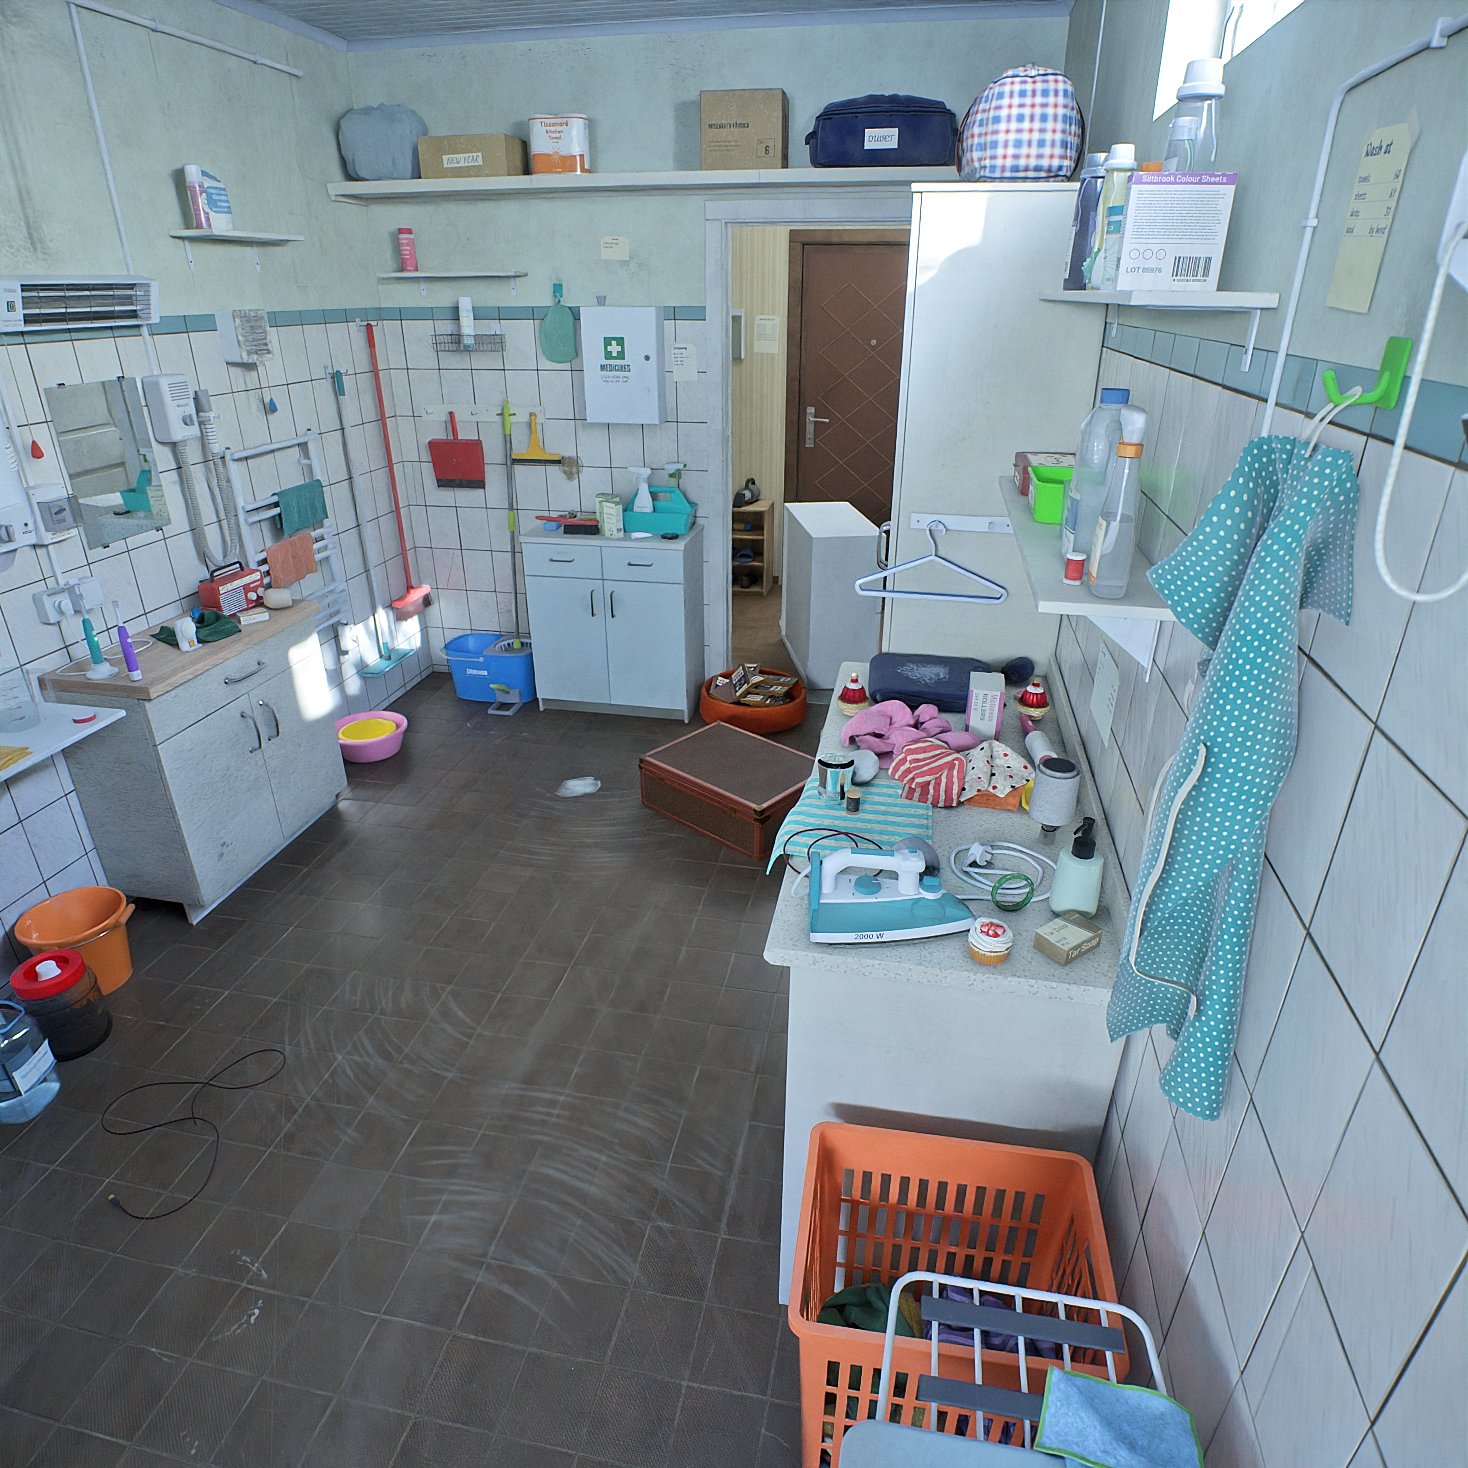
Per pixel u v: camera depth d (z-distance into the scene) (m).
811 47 3.361
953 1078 1.478
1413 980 0.651
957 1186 1.579
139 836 2.776
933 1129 1.533
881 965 1.404
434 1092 2.294
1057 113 2.027
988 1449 0.808
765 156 3.331
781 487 5.981
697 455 4.086
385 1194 2.029
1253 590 0.809
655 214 3.703
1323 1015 0.783
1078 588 1.362
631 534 3.939
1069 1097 1.449
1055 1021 1.392
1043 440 2.202
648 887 3.092
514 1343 1.738
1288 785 0.899
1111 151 1.692
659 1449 1.574
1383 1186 0.662
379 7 3.202
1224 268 1.230
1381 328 0.778
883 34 3.301
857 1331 1.171
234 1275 1.851
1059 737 2.104
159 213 2.854
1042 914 1.506
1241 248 1.164
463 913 2.959
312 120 3.508
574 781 3.751
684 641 4.070
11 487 2.041
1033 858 1.655
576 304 3.911
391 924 2.905
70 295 2.527
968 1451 0.807
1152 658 1.438
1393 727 0.712
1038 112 2.029
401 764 3.887
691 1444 1.581
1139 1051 1.326
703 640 4.432
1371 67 0.805
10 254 2.393
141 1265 1.866
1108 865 1.545
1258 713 0.826
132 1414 1.607
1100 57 2.428
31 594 2.554
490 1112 2.240
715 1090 2.305
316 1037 2.460
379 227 3.928
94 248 2.641
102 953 2.539
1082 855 1.453
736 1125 2.207
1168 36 1.673
